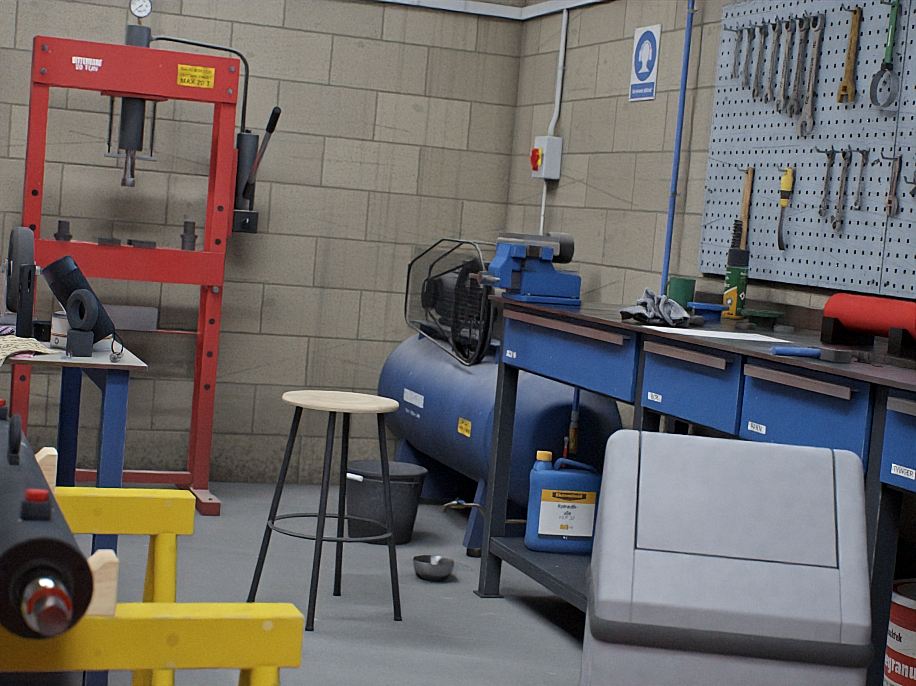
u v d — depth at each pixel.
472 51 6.541
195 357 6.293
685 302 4.894
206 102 5.898
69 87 5.731
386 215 6.492
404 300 6.554
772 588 2.058
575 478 4.631
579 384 4.210
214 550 5.132
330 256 6.432
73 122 6.047
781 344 3.613
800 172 4.474
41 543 1.589
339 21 6.345
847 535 2.106
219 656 1.775
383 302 6.526
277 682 1.795
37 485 1.888
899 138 4.041
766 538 2.102
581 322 4.219
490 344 5.852
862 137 4.196
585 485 4.638
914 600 3.193
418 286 6.568
